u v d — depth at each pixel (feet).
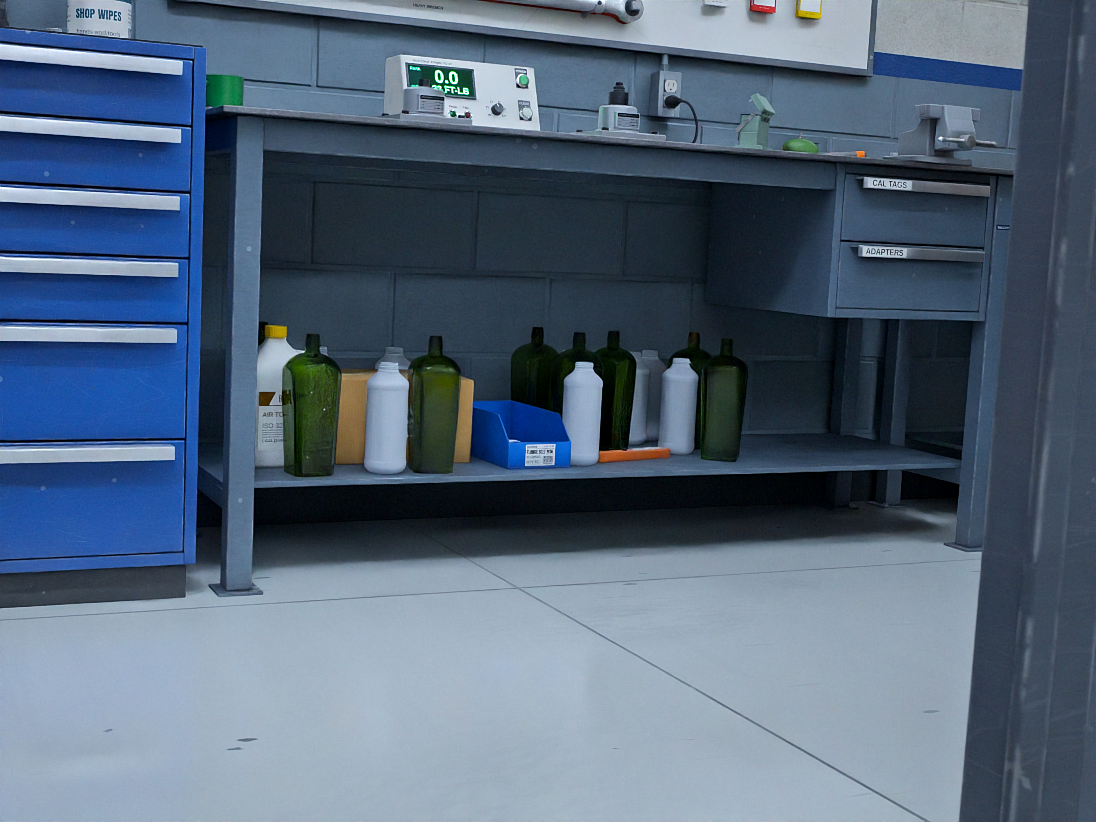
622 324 12.387
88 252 8.442
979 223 11.304
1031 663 2.772
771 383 13.094
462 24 11.362
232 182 8.930
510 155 9.620
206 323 10.917
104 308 8.518
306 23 10.946
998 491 2.876
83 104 8.328
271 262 11.074
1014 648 2.839
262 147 8.901
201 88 8.591
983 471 11.614
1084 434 2.781
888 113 13.256
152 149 8.518
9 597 8.595
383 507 11.691
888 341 13.380
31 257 8.315
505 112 10.790
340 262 11.289
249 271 8.962
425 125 9.195
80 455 8.458
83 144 8.355
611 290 12.303
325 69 11.050
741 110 12.610
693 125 12.440
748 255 11.752
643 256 12.389
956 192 11.033
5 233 8.240
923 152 10.926
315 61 11.024
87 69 8.313
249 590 9.201
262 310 11.082
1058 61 2.726
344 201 11.241
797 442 12.515
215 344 10.974
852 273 10.863
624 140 9.791
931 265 11.161
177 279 8.673
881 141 13.278
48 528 8.543
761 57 12.521
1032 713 2.789
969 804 2.955
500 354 11.965
